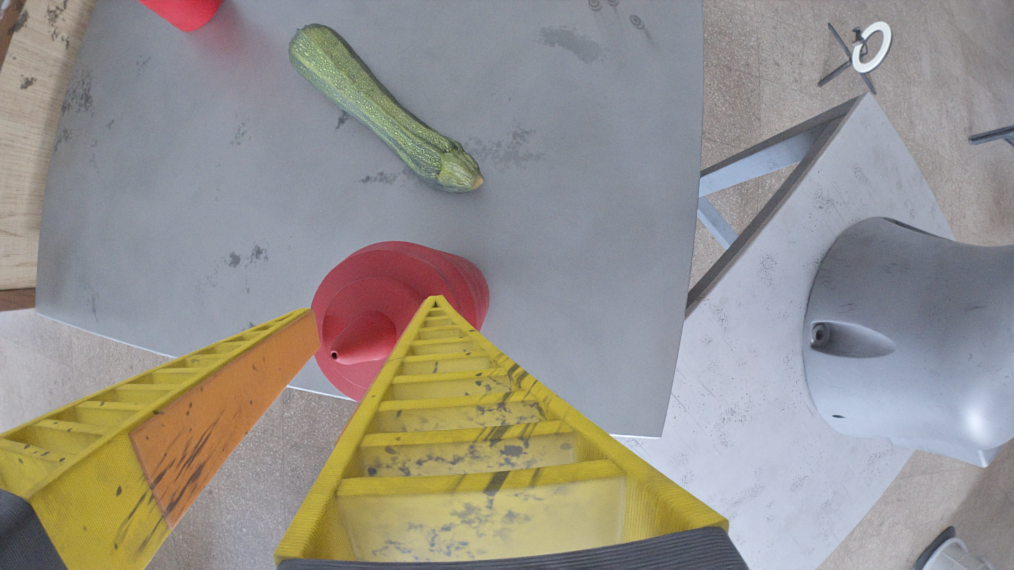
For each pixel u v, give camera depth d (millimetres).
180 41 298
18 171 292
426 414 55
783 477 400
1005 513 1254
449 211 305
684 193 303
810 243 389
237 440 76
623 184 303
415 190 304
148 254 307
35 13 244
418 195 304
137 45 298
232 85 301
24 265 323
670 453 399
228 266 307
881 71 1165
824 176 386
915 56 1158
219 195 305
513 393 57
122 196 305
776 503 402
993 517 1254
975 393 204
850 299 341
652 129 301
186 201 305
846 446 399
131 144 303
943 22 1144
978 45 1143
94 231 306
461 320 96
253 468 1237
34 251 337
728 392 396
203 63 299
